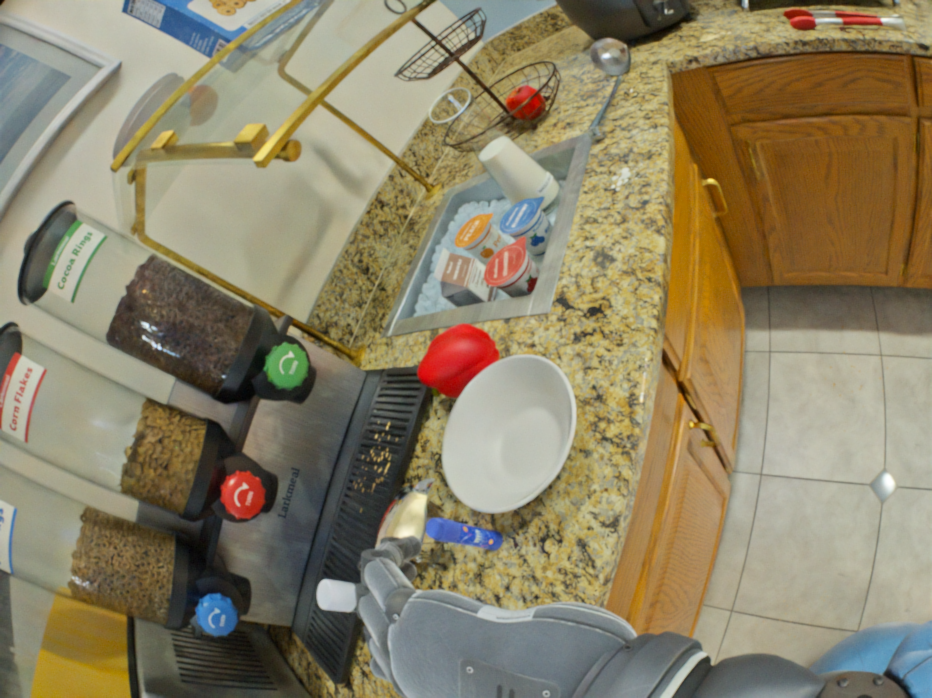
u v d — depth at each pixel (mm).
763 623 808
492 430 419
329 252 759
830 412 876
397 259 800
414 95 855
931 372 650
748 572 897
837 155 496
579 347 408
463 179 763
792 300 1047
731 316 822
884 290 808
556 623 126
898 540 619
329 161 723
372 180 810
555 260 476
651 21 493
